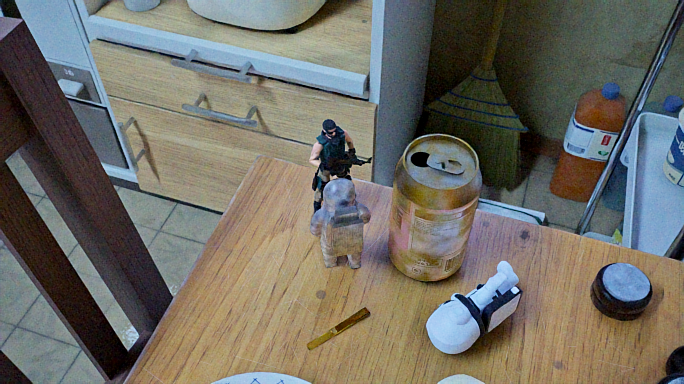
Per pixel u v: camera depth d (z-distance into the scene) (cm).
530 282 55.5
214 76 112.1
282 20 107.4
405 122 140.2
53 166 48.3
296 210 60.5
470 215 49.3
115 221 55.3
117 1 117.0
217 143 125.5
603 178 117.9
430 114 149.0
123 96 124.3
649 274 56.1
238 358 50.9
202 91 115.9
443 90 157.9
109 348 61.7
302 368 50.4
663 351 51.4
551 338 52.1
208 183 136.5
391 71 110.2
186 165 134.3
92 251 56.8
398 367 50.4
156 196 152.4
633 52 134.5
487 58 136.5
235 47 107.9
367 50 108.1
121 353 63.7
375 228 59.1
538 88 148.6
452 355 51.1
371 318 53.2
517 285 55.3
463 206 47.4
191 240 144.6
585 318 53.3
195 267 56.4
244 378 47.5
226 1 106.0
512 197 153.0
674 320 53.2
